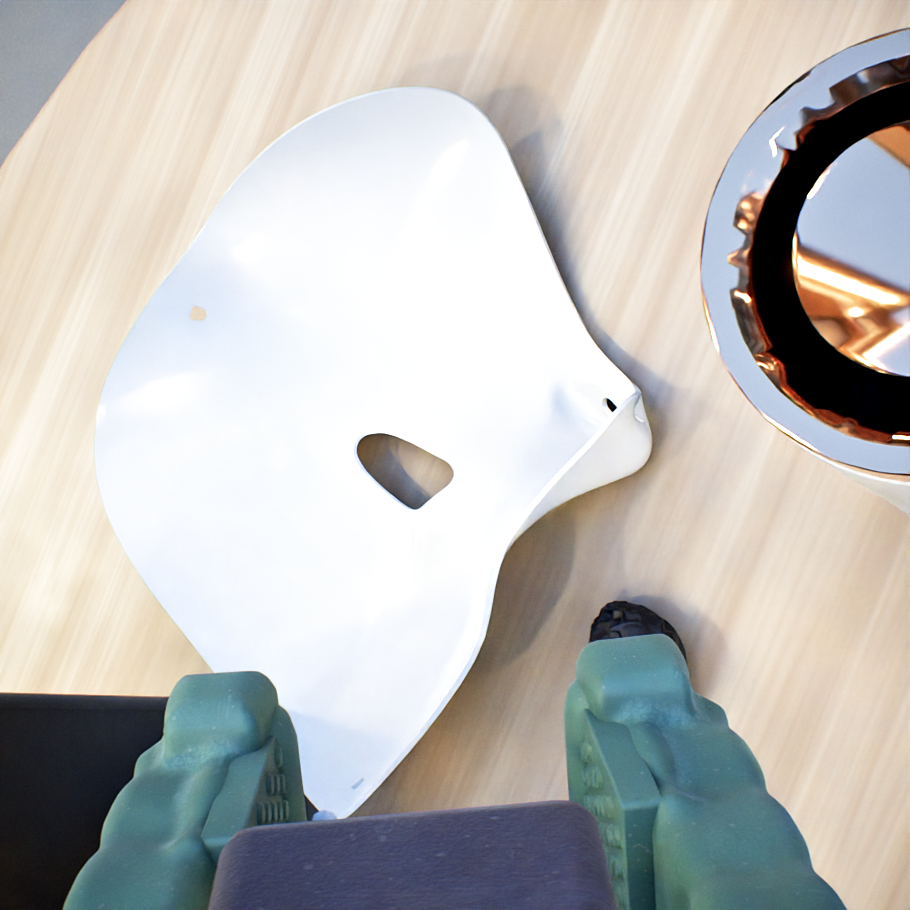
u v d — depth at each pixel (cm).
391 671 41.4
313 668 42.8
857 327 19.5
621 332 43.0
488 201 44.1
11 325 52.2
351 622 43.3
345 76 48.1
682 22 43.6
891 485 20.1
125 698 39.1
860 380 27.3
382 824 13.4
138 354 44.5
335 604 43.7
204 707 22.9
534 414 42.6
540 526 43.1
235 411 45.0
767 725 39.7
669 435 42.0
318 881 12.6
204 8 50.8
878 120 21.5
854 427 19.4
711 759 21.7
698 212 42.6
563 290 43.3
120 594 48.7
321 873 12.7
